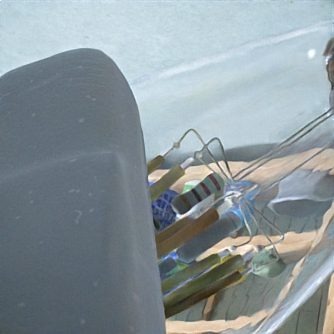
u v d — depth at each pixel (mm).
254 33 1897
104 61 67
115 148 57
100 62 67
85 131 58
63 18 2068
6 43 2332
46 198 51
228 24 1883
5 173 57
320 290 2585
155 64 2223
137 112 68
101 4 1937
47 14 2067
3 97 67
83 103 61
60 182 52
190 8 1849
